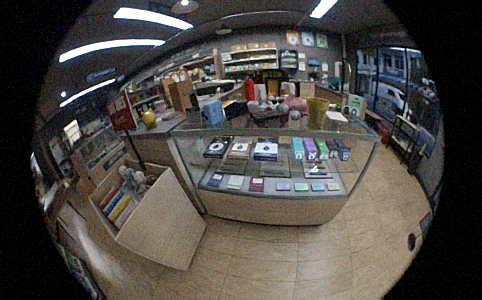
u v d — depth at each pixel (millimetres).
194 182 776
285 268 601
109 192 514
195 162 916
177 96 823
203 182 845
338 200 575
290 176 785
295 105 592
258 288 499
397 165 953
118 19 620
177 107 876
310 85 3307
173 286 479
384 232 430
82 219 704
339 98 1298
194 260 713
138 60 3426
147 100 2256
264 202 712
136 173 558
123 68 3316
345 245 578
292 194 672
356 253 463
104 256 454
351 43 1955
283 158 944
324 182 691
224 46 3591
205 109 508
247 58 3705
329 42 2517
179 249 575
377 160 1230
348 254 497
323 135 409
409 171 671
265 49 3259
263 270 621
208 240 877
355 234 611
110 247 592
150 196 449
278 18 2244
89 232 599
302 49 3035
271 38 3098
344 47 2334
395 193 656
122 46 1662
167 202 552
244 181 816
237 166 940
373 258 314
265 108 663
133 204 466
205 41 3556
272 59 3531
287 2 1313
